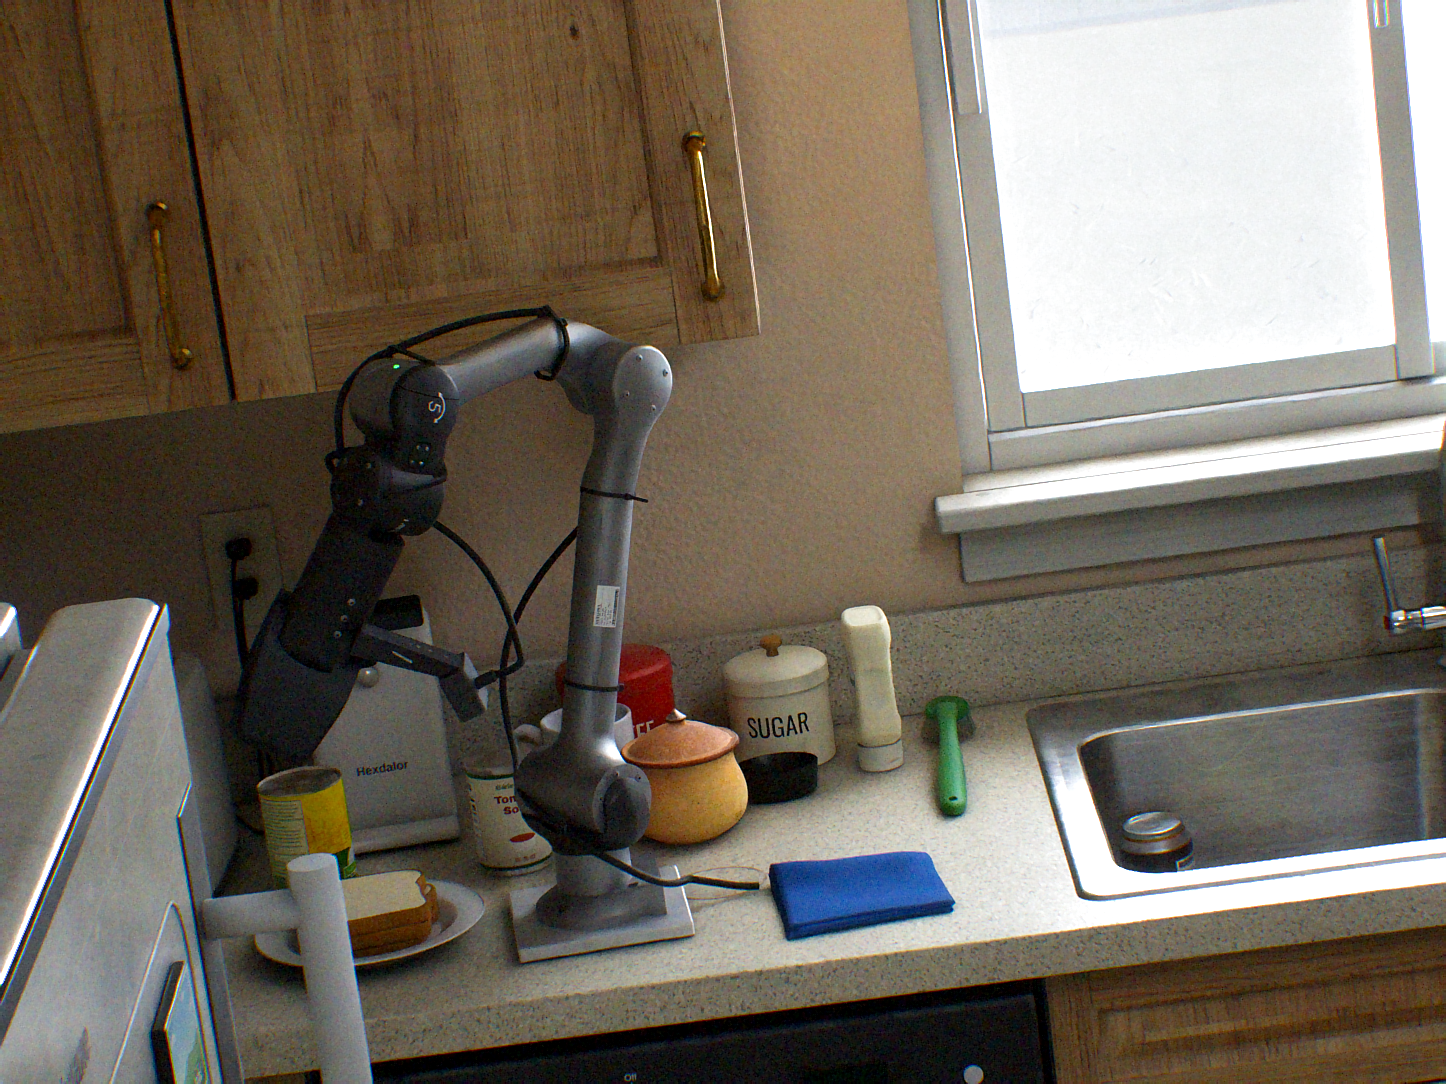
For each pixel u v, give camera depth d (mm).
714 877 3586
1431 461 3855
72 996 1452
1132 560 3925
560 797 3458
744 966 3371
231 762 3951
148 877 1644
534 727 3759
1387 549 3931
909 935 3390
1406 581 3927
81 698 1629
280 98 3477
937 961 3361
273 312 3519
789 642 3931
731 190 3499
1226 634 3937
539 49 3465
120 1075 1526
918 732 3900
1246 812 3846
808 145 3825
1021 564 3923
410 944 3475
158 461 3892
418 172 3491
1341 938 3389
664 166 3492
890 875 3507
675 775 3645
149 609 1758
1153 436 3972
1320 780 3841
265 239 3502
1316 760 3837
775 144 3825
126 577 3921
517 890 3619
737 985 3363
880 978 3363
